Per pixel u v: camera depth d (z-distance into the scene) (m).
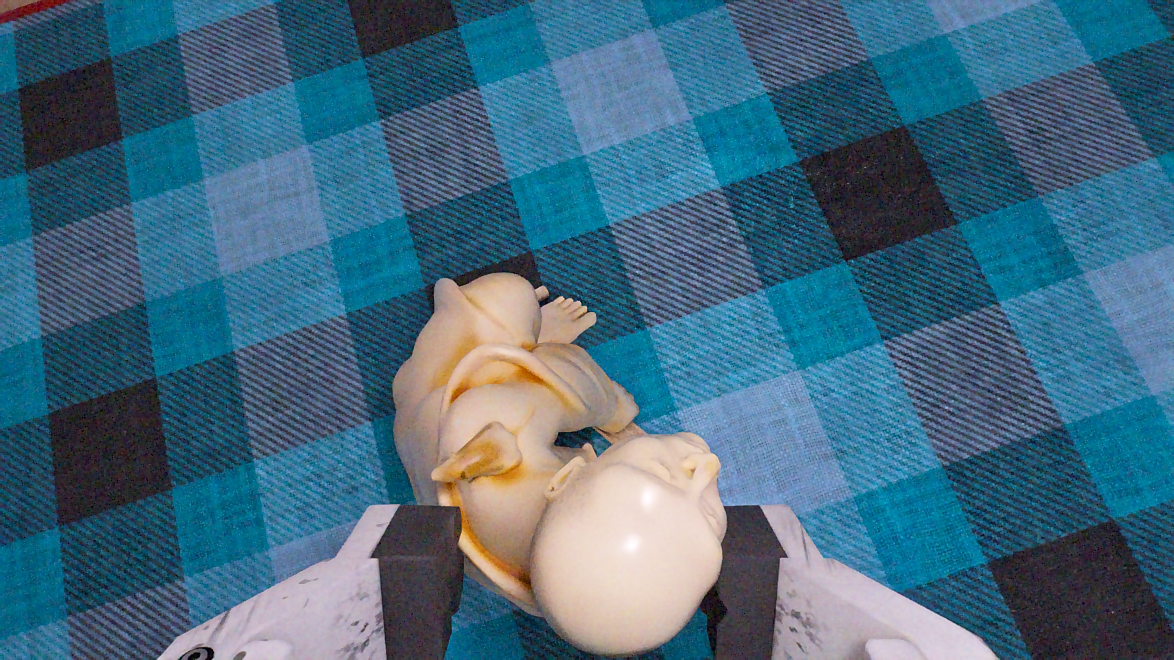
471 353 0.116
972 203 0.173
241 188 0.192
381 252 0.183
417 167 0.189
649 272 0.175
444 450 0.108
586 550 0.073
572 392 0.124
